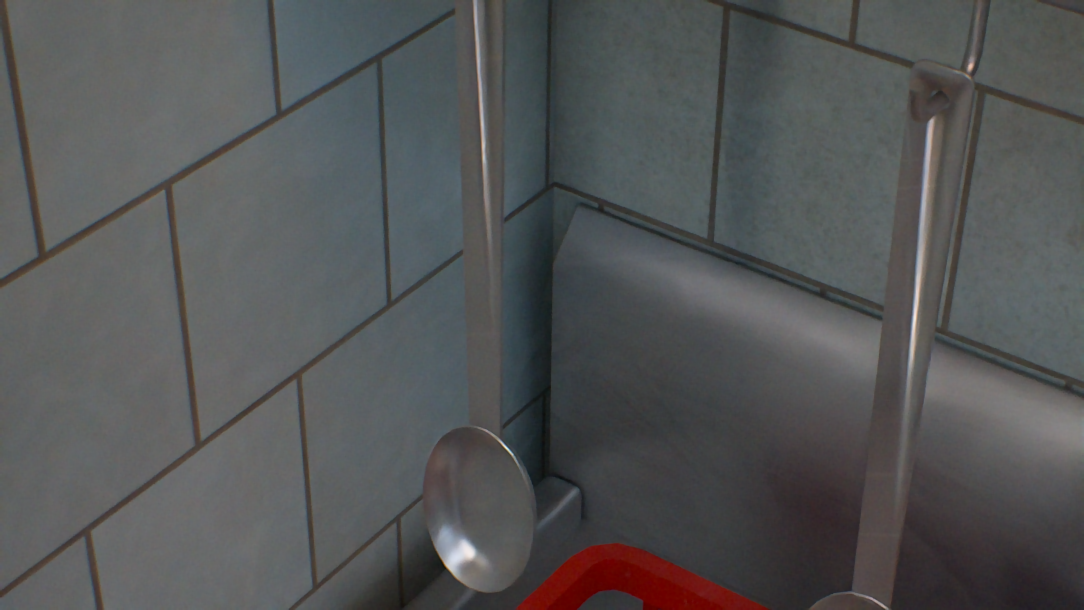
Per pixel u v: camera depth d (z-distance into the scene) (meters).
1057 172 1.062
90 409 0.948
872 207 1.137
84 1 0.851
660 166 1.203
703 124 1.170
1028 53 1.036
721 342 1.207
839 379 1.173
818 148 1.136
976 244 1.112
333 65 1.017
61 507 0.955
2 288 0.869
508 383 1.296
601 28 1.174
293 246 1.042
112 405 0.961
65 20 0.845
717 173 1.183
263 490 1.097
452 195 1.158
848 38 1.089
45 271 0.889
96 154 0.890
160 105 0.915
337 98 1.029
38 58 0.840
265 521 1.110
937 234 0.722
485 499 0.942
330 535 1.174
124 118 0.898
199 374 1.011
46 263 0.887
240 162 0.980
